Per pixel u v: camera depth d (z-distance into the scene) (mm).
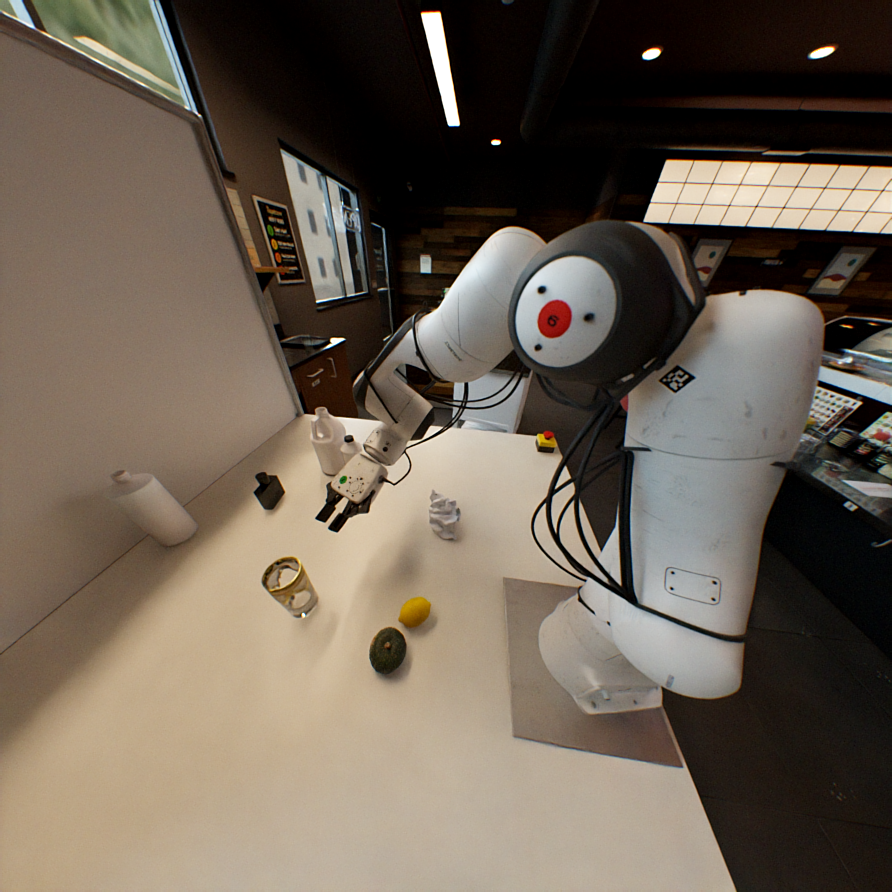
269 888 307
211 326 807
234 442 933
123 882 305
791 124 2450
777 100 2457
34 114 448
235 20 1586
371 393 477
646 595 240
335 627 537
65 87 477
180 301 715
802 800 854
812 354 152
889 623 1201
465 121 3120
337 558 663
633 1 1636
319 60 2241
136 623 528
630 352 162
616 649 353
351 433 1152
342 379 2313
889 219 3123
